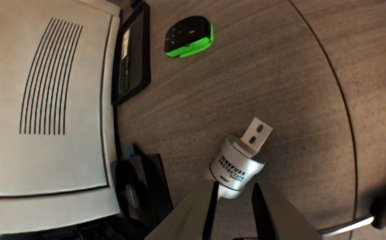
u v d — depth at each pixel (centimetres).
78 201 13.0
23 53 9.4
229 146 7.6
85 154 15.9
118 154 21.3
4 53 6.6
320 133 6.7
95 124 18.2
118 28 24.8
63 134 13.9
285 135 8.1
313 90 7.0
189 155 12.6
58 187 11.5
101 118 19.8
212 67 11.6
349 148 5.3
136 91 17.3
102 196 15.9
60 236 211.8
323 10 5.8
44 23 11.6
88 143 16.6
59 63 14.4
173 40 12.2
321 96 6.7
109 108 20.6
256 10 9.2
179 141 13.4
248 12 9.6
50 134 12.4
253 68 9.5
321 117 6.7
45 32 12.0
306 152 7.2
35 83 11.2
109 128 19.9
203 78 12.1
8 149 7.2
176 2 15.2
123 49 21.4
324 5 5.6
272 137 8.6
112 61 22.6
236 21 10.3
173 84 14.3
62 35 14.7
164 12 16.5
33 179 9.1
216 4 11.5
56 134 13.1
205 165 11.6
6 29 5.9
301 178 7.2
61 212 10.6
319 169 6.5
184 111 13.2
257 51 9.3
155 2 18.5
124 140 20.1
